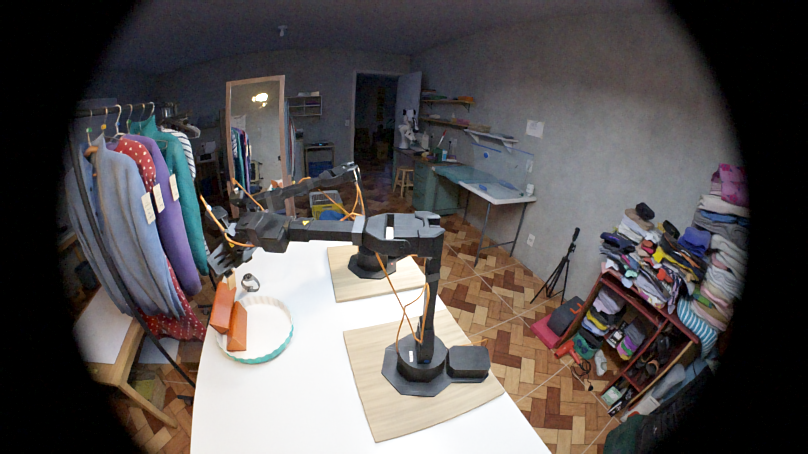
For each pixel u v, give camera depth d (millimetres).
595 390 985
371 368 587
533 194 2180
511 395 1100
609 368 1108
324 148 4453
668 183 910
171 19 955
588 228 1631
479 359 569
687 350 645
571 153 1700
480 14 1825
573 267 1791
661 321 689
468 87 2838
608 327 1096
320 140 4356
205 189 3498
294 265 999
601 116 1344
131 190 386
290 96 3531
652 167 1019
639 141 1081
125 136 417
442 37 2832
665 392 556
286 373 543
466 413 479
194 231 805
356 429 430
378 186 4392
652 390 602
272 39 2616
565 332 1423
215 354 526
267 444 337
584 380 1084
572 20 1235
